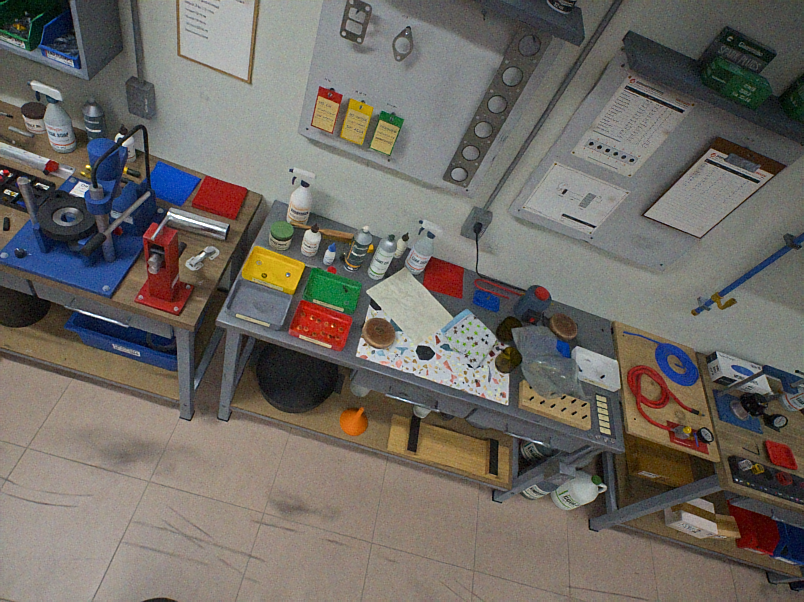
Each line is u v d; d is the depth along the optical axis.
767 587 2.720
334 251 1.835
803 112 1.296
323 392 2.351
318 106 1.579
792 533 2.673
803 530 2.626
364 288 1.878
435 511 2.404
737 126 1.425
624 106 1.437
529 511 2.549
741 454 1.984
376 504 2.339
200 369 2.257
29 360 2.233
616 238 1.807
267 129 1.760
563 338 2.025
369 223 2.018
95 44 1.456
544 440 1.931
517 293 2.100
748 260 1.827
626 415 1.919
